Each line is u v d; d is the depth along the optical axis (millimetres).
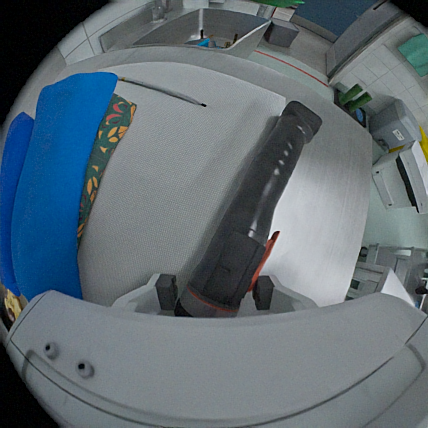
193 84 107
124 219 99
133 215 101
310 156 136
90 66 61
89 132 57
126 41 106
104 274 95
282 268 130
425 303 1696
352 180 149
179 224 110
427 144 953
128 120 86
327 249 141
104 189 94
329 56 1206
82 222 80
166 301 83
